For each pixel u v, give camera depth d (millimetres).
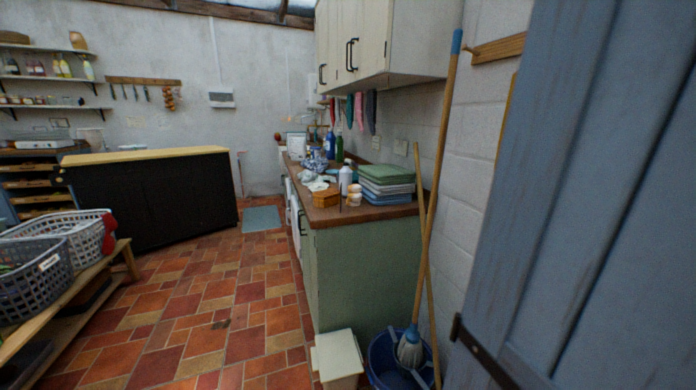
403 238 1133
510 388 265
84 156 1938
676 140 147
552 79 202
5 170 2332
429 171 1140
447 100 699
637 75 160
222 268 2044
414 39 850
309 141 3536
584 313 202
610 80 173
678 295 152
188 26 2839
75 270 1419
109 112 2851
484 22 802
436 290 1189
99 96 2774
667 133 151
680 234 149
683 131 145
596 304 193
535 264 237
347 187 1108
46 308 1150
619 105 170
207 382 1179
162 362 1266
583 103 185
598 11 170
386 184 1059
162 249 2297
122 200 1972
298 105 3547
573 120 191
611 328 185
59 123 2724
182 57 2915
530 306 245
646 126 158
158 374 1208
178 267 2040
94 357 1279
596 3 171
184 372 1221
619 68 168
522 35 669
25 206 2570
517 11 697
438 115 1045
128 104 2887
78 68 2639
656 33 150
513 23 711
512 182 245
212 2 2791
